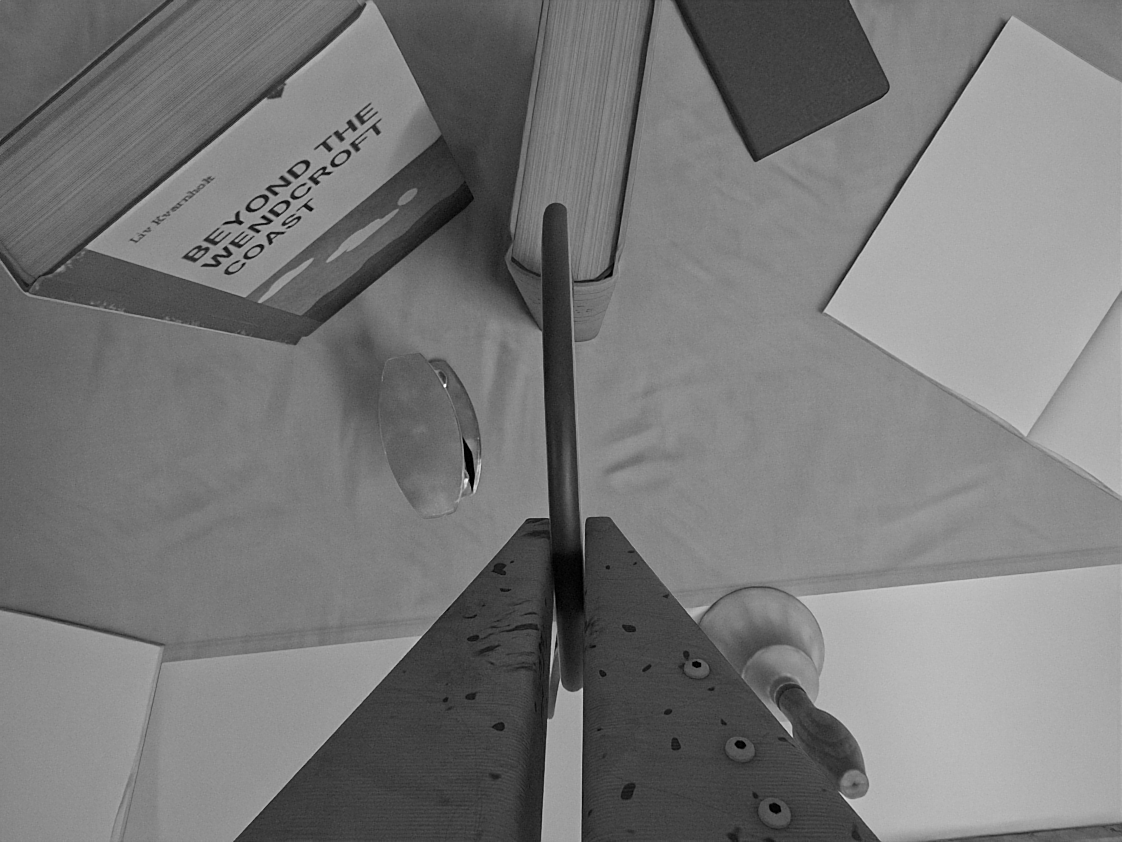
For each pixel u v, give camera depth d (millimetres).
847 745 317
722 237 455
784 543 460
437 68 454
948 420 457
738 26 443
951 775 463
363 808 66
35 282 235
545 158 242
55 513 463
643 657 82
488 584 97
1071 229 441
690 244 455
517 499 460
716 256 455
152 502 462
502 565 101
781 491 459
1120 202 437
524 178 242
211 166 242
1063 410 444
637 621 88
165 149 237
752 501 459
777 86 444
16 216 237
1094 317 442
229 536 462
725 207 455
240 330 378
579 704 464
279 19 236
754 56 444
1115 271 440
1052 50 444
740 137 453
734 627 441
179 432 461
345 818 65
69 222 237
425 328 458
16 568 464
